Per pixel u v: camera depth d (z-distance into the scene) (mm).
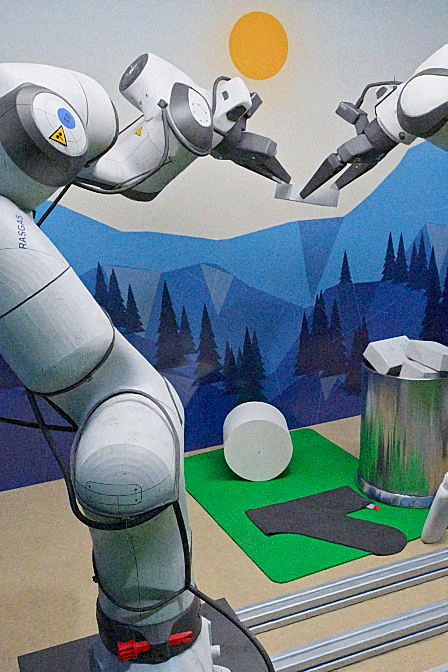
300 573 1213
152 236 1534
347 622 1098
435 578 1186
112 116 955
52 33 1376
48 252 760
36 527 1400
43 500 1498
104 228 1495
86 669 979
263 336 1682
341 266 1713
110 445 721
